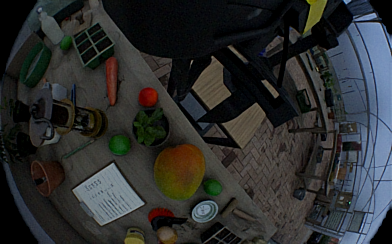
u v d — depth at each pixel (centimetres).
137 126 16.1
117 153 23.5
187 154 24.2
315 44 20.3
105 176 24.0
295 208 201.5
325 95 127.7
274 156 169.2
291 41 96.8
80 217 16.6
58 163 16.7
